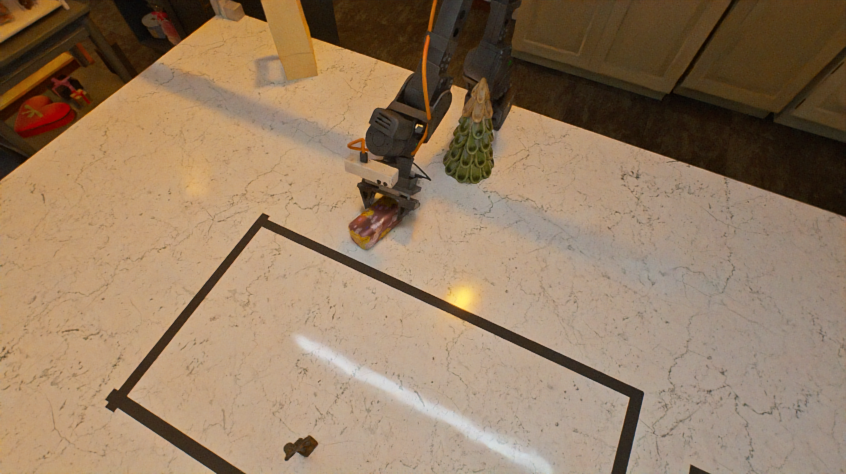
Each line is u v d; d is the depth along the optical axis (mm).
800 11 1686
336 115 982
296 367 681
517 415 646
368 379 672
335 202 852
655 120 2133
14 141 1608
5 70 1508
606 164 912
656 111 2167
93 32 1713
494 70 806
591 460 616
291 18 922
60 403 649
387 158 739
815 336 716
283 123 967
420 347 700
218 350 694
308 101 1006
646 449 624
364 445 623
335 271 771
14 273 763
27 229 812
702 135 2082
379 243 803
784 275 776
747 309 741
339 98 1012
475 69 830
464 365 685
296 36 958
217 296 744
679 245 808
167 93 1015
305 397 657
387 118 711
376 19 2563
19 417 638
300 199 855
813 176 1952
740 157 2008
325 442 624
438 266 779
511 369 683
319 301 741
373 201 855
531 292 754
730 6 1820
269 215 834
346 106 998
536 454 619
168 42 2268
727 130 2101
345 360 687
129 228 815
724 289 760
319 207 845
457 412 648
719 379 678
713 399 662
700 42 1850
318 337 707
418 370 680
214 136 944
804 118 1996
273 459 612
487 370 681
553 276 771
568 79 2291
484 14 2602
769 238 818
